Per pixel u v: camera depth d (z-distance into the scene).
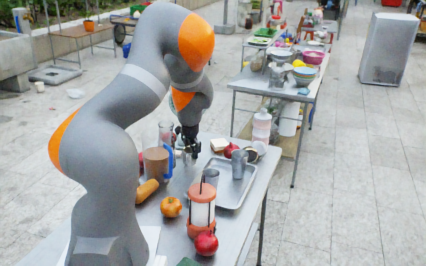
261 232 1.977
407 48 4.739
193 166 1.611
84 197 1.000
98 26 5.323
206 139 1.838
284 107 2.894
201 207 1.155
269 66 2.723
